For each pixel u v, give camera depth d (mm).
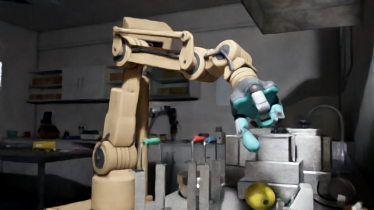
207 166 749
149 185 4011
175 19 4681
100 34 5214
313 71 3891
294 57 3987
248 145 615
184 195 967
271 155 933
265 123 612
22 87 5458
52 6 4522
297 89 3953
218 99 4349
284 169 895
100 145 1073
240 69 691
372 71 1226
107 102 5087
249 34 4230
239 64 697
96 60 5219
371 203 931
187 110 4528
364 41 1463
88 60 5285
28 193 4919
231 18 4341
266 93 635
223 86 4330
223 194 1032
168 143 3982
